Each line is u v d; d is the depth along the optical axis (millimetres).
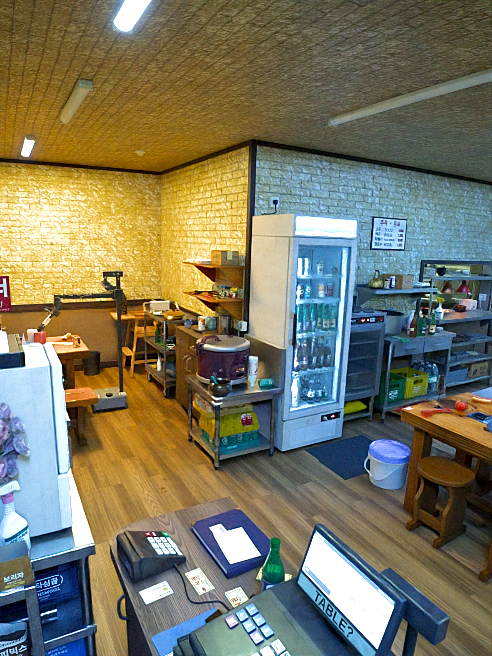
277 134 3424
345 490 3131
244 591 1251
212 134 3495
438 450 3778
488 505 2664
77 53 1937
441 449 3798
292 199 3948
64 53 1936
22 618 1377
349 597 885
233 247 4084
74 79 2278
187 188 4952
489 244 5548
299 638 918
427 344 4418
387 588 821
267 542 1421
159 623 1129
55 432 1328
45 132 3514
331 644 902
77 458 3445
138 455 3538
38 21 1626
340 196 4208
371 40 1727
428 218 4880
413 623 785
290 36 1728
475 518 2820
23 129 3411
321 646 897
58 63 2055
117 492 3009
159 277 5957
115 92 2491
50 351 1411
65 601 1524
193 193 4818
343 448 3775
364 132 3241
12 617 1372
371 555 2467
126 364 5960
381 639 803
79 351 3869
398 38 1695
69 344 4084
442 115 2699
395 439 3978
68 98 2609
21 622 1248
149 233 5768
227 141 3738
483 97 2315
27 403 1262
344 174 4179
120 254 5637
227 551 1372
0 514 1284
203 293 4315
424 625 762
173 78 2250
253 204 3740
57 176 5088
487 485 3060
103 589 2154
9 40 1791
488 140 3256
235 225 4019
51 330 5404
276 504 2941
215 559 1368
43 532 1360
